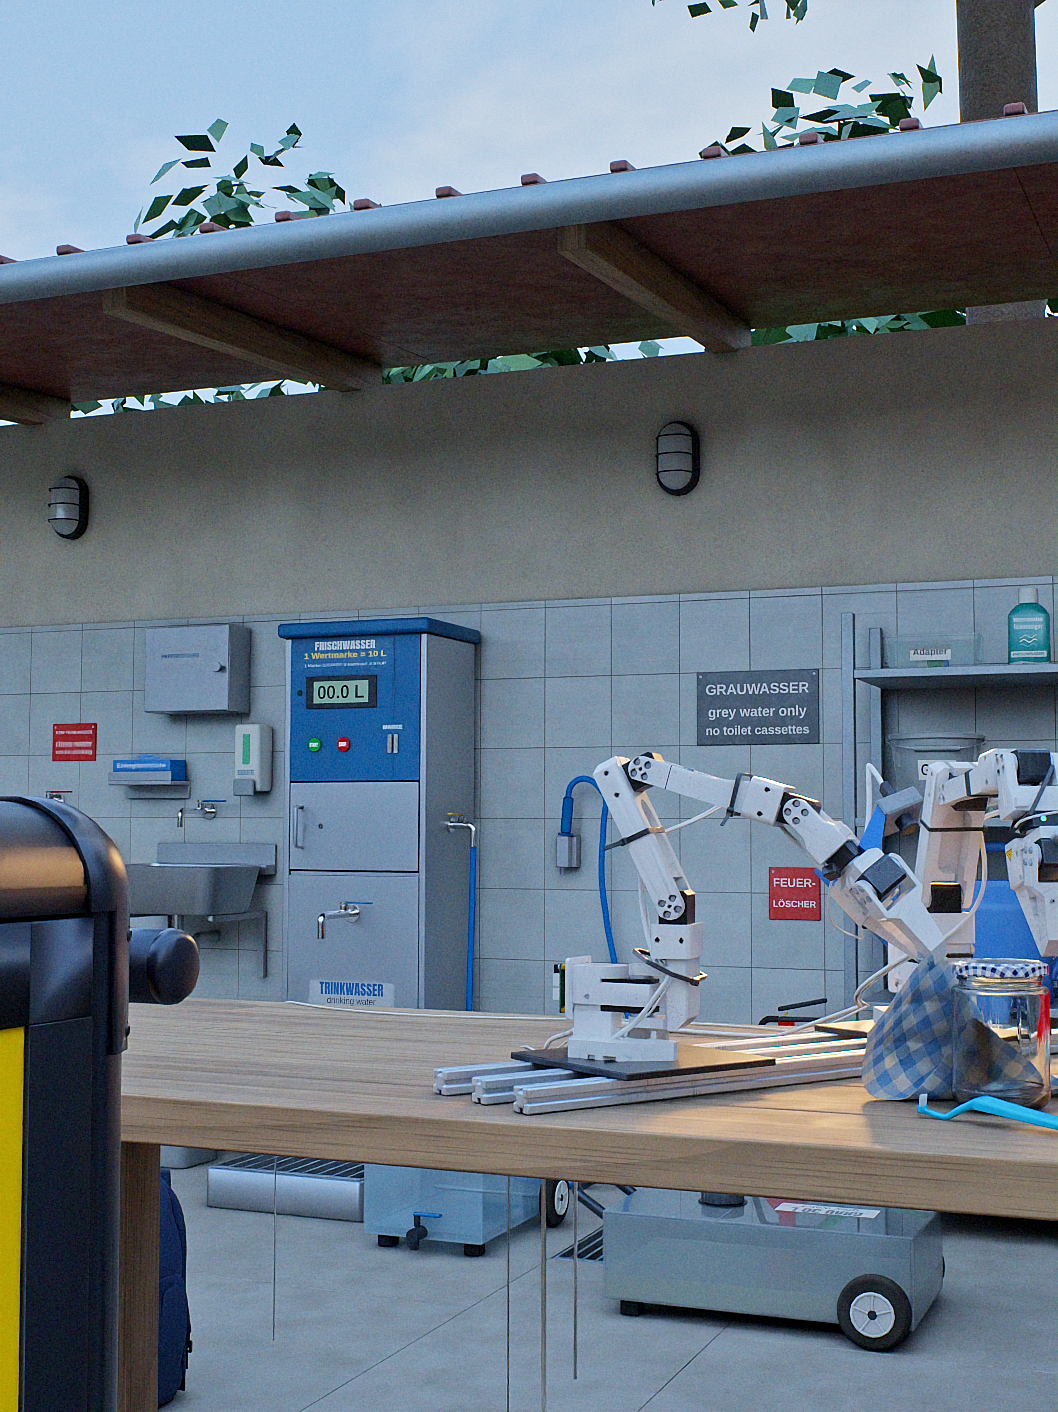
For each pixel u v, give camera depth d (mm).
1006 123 3232
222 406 5452
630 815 1455
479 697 5043
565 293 4523
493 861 4993
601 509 4946
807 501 4720
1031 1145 1192
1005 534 4514
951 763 1612
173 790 5405
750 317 4850
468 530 5100
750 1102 1380
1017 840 1449
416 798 4700
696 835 4769
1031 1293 3636
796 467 4738
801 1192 1200
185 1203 4492
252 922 5281
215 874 4963
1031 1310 3507
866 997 4277
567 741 4931
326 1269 3831
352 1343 3280
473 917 4781
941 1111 1336
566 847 4839
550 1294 3633
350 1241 4092
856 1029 1652
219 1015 1997
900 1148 1182
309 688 4844
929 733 4233
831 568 4683
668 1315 3477
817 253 4176
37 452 5715
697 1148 1230
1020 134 3215
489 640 5043
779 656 4713
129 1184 2088
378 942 4715
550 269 4274
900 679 4259
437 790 4758
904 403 4636
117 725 5514
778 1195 1206
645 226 3911
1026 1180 1144
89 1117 686
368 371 5317
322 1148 1343
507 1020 1960
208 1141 1381
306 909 4805
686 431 4800
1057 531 4464
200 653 5263
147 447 5550
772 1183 1208
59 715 5602
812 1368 3133
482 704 5038
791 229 3960
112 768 5511
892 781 4576
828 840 1400
